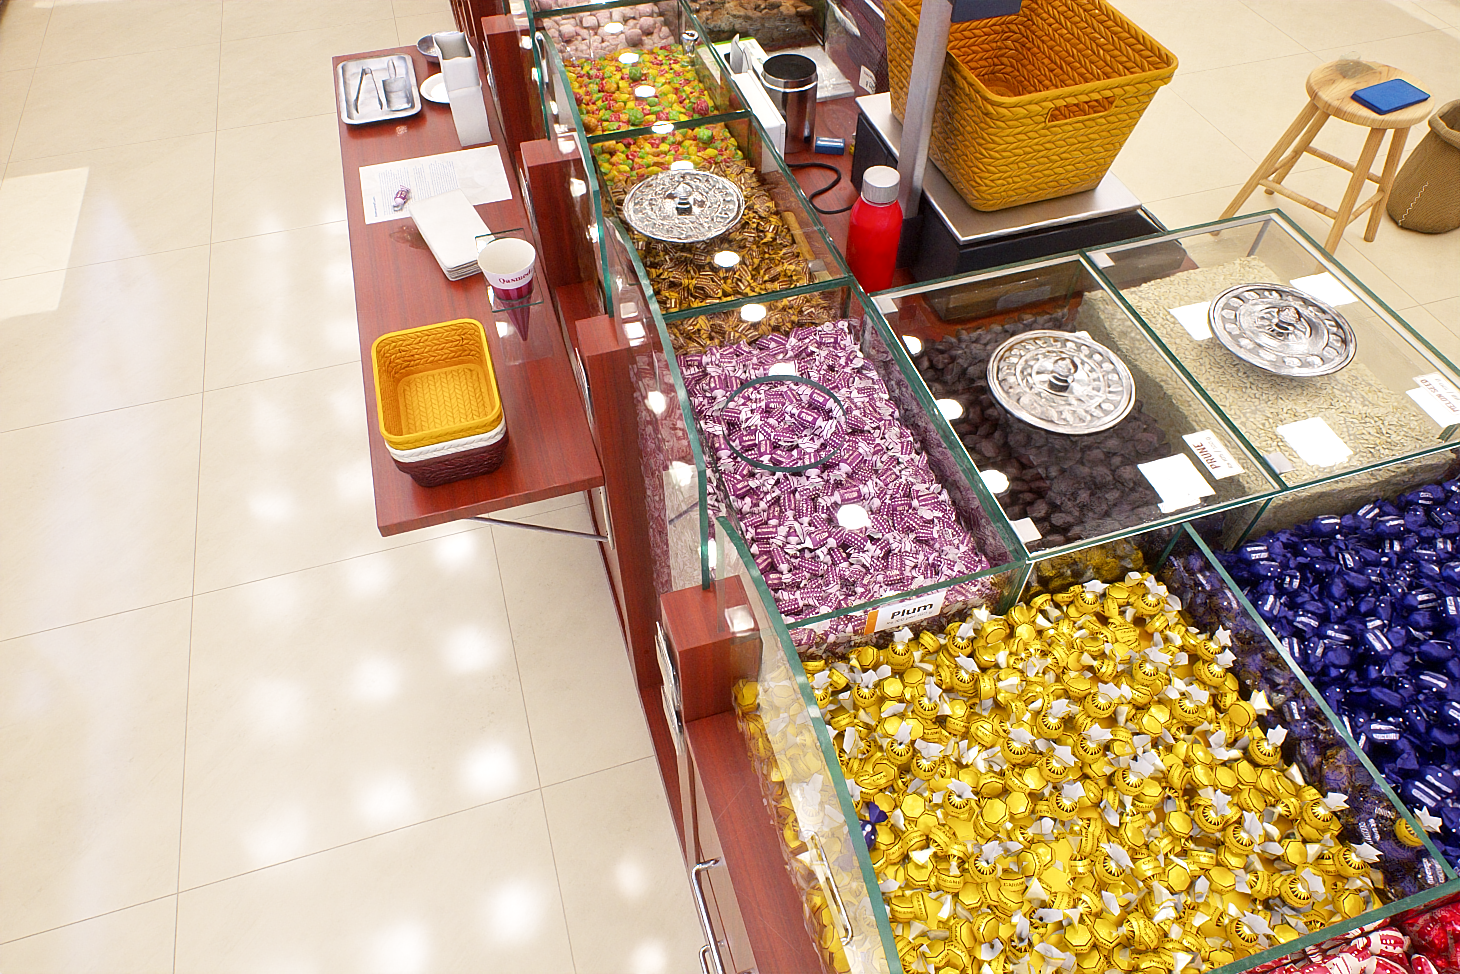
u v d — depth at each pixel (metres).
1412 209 2.716
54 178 2.957
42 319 2.548
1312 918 0.813
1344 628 0.943
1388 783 0.865
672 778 1.668
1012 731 0.832
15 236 2.774
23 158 3.026
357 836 1.689
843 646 0.973
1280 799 0.866
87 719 1.829
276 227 2.797
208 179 2.951
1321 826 0.832
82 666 1.900
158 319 2.546
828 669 0.951
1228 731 0.897
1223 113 3.172
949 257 1.299
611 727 1.816
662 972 1.550
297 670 1.893
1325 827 0.832
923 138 1.245
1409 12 3.614
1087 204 1.292
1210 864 0.812
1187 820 0.831
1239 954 0.799
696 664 0.907
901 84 1.361
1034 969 0.785
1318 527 1.020
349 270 2.673
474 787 1.744
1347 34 3.508
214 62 3.404
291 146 3.065
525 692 1.862
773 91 1.572
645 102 1.585
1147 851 0.823
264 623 1.961
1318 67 2.470
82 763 1.774
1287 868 0.838
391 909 1.612
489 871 1.650
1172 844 0.823
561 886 1.634
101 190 2.916
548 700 1.851
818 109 1.743
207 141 3.084
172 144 3.074
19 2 3.699
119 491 2.179
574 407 1.376
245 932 1.590
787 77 1.644
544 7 1.839
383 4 3.680
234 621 1.964
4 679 1.883
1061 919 0.784
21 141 3.087
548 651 1.918
